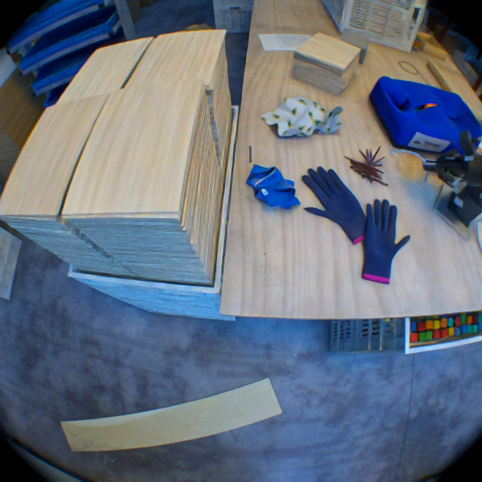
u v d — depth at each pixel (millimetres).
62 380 1155
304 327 1257
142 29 2469
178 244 420
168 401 1138
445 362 1121
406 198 650
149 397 1144
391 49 965
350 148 711
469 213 574
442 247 596
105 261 547
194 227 425
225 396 1139
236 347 1234
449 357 1129
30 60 883
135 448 1032
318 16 1079
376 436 1015
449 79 881
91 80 494
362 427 1045
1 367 1148
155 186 340
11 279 1354
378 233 608
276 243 615
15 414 1033
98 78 493
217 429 1076
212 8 2607
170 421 1091
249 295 575
